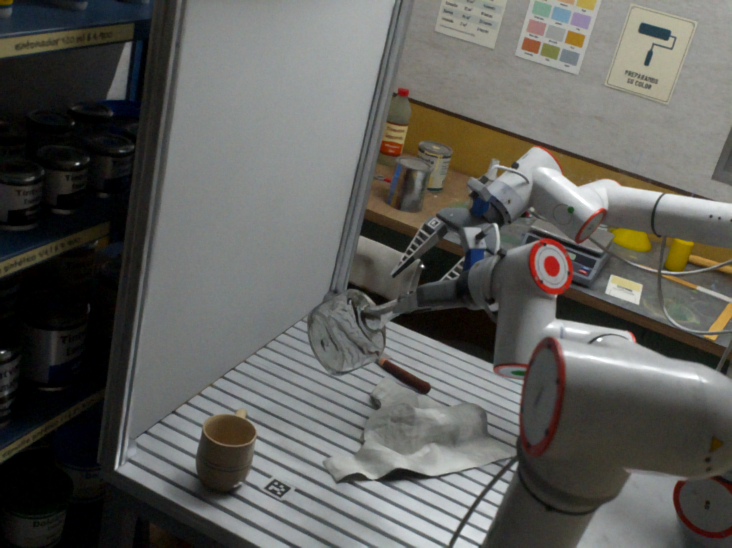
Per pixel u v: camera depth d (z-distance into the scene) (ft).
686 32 9.112
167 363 5.401
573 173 9.993
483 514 5.451
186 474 5.194
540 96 9.908
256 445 5.561
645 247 9.492
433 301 4.748
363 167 6.960
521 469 3.230
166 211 4.795
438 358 6.970
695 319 8.223
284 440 5.663
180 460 5.290
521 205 5.659
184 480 5.146
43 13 4.084
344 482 5.427
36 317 4.930
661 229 5.590
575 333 4.285
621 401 2.881
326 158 6.382
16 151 4.745
